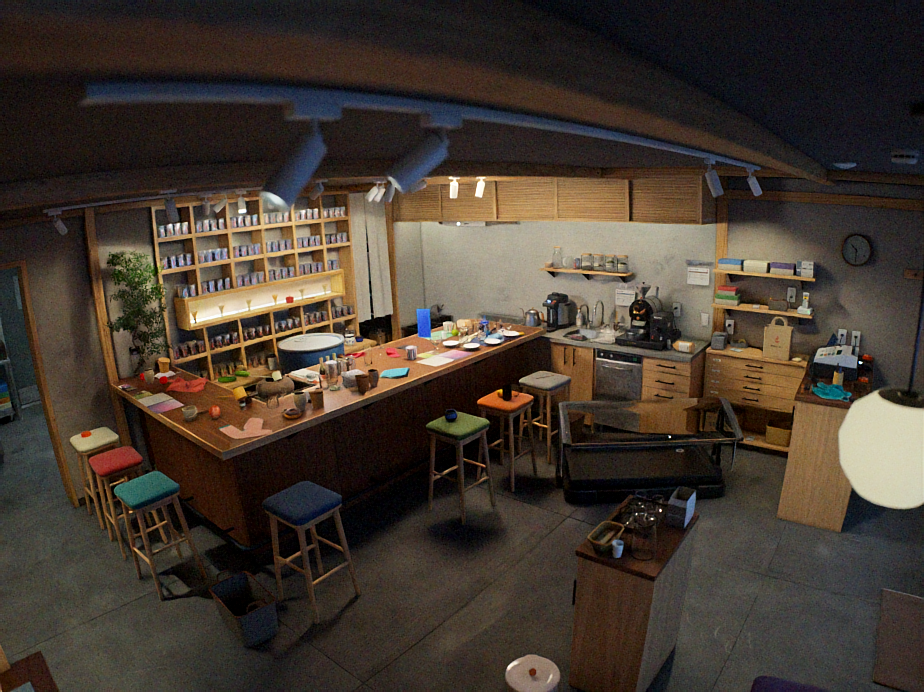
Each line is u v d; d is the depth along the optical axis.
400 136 1.571
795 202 4.163
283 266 5.598
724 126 1.004
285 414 3.353
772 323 4.268
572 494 4.028
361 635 2.825
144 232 4.286
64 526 3.756
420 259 6.952
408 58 0.389
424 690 2.439
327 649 2.716
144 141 1.102
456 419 3.965
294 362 4.796
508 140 1.834
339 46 0.341
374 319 7.179
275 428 3.215
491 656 2.647
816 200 4.031
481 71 0.445
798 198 4.125
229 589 2.936
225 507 3.491
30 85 0.506
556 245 5.749
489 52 0.440
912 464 0.819
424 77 0.459
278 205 0.846
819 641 2.403
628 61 0.643
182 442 3.737
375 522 3.945
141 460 3.464
